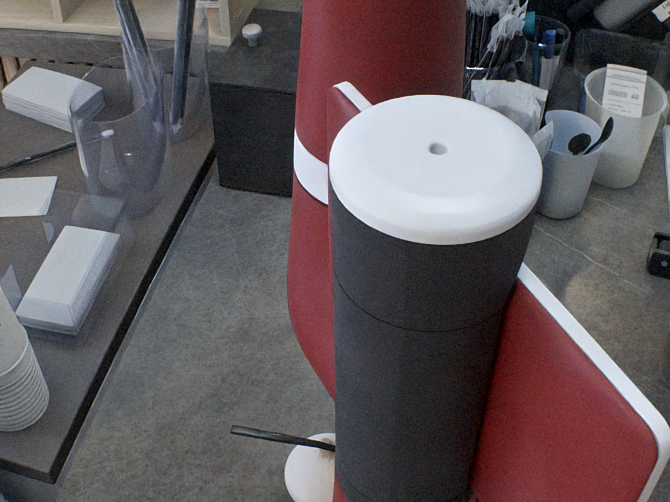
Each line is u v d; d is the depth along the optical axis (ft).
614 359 3.464
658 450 1.036
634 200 4.116
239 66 3.848
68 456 3.319
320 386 3.399
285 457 3.179
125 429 3.257
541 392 1.205
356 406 1.367
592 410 1.109
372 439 1.391
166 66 5.165
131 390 3.382
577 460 1.176
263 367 3.463
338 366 1.375
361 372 1.297
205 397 3.363
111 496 3.054
